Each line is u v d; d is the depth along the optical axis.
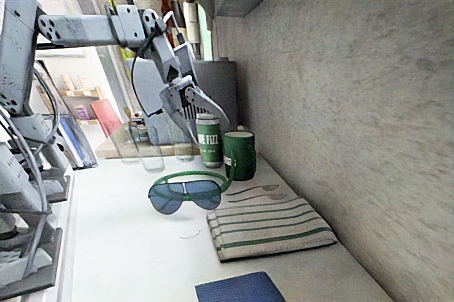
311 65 0.361
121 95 2.781
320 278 0.294
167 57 0.323
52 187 0.361
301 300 0.265
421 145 0.207
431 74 0.189
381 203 0.266
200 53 2.232
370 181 0.277
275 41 0.478
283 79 0.471
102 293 0.269
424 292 0.230
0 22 1.776
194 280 0.288
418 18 0.191
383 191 0.260
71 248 0.319
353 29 0.263
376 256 0.289
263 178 0.564
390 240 0.262
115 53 2.701
